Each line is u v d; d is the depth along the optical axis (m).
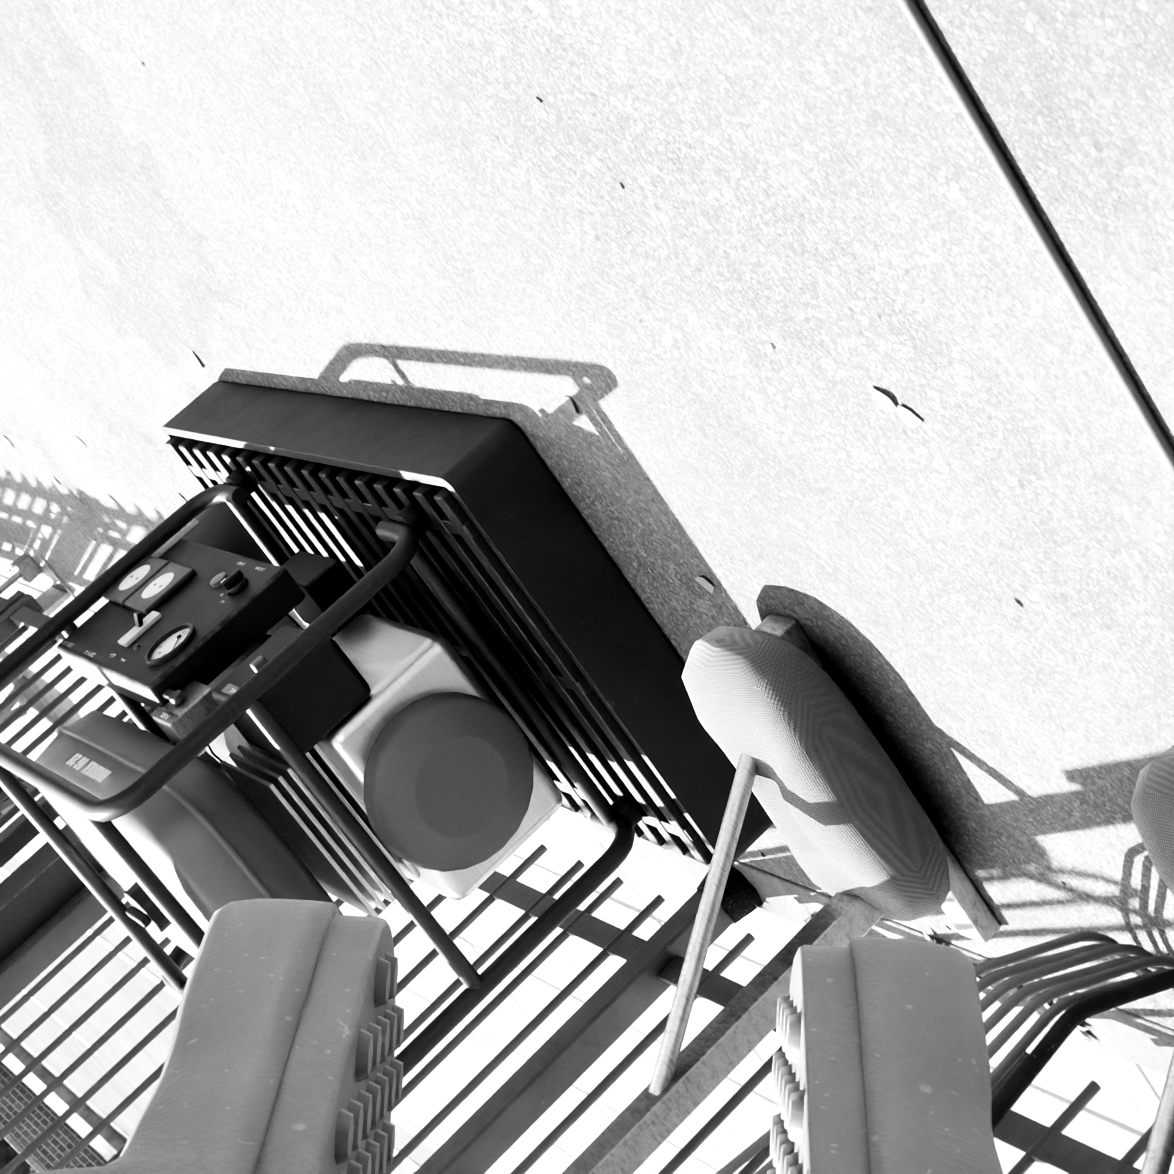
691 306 2.400
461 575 3.091
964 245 1.968
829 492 2.460
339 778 3.091
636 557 2.975
